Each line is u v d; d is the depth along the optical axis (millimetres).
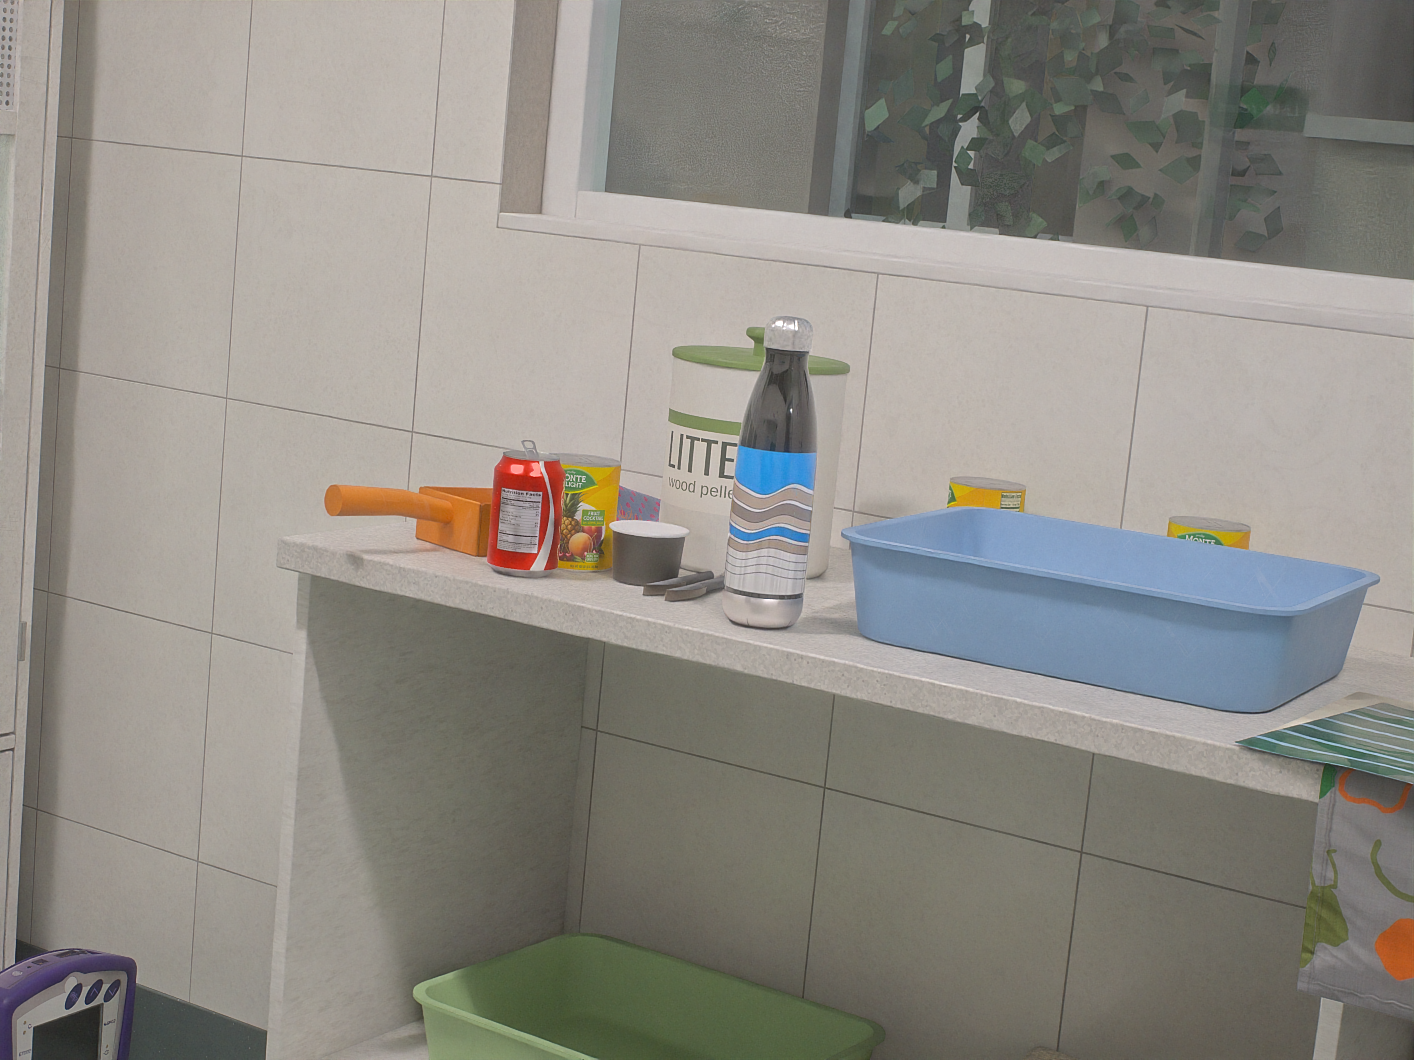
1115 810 2416
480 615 2567
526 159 2801
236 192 2986
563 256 2726
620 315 2691
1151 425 2362
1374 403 2242
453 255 2811
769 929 2649
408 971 2561
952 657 2036
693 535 2321
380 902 2502
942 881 2528
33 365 3038
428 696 2514
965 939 2519
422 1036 2542
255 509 3011
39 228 3012
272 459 2989
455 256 2810
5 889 3137
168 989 3163
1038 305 2417
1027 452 2436
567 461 2271
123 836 3186
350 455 2920
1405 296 2298
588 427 2727
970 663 2018
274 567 3002
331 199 2904
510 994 2543
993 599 1999
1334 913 1769
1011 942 2490
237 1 2961
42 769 3260
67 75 3130
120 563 3148
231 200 2992
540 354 2755
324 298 2923
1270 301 2312
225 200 2997
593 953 2633
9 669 3082
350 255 2895
